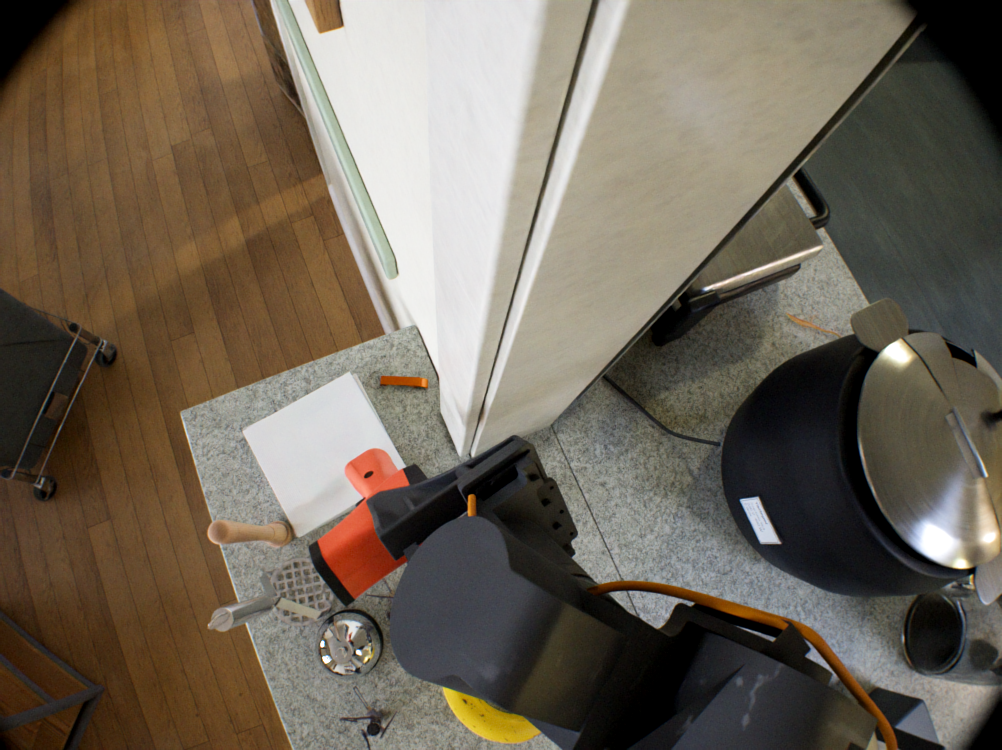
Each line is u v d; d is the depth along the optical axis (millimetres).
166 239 1720
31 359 1261
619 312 320
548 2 100
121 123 1828
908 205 2029
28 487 1483
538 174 159
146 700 1371
